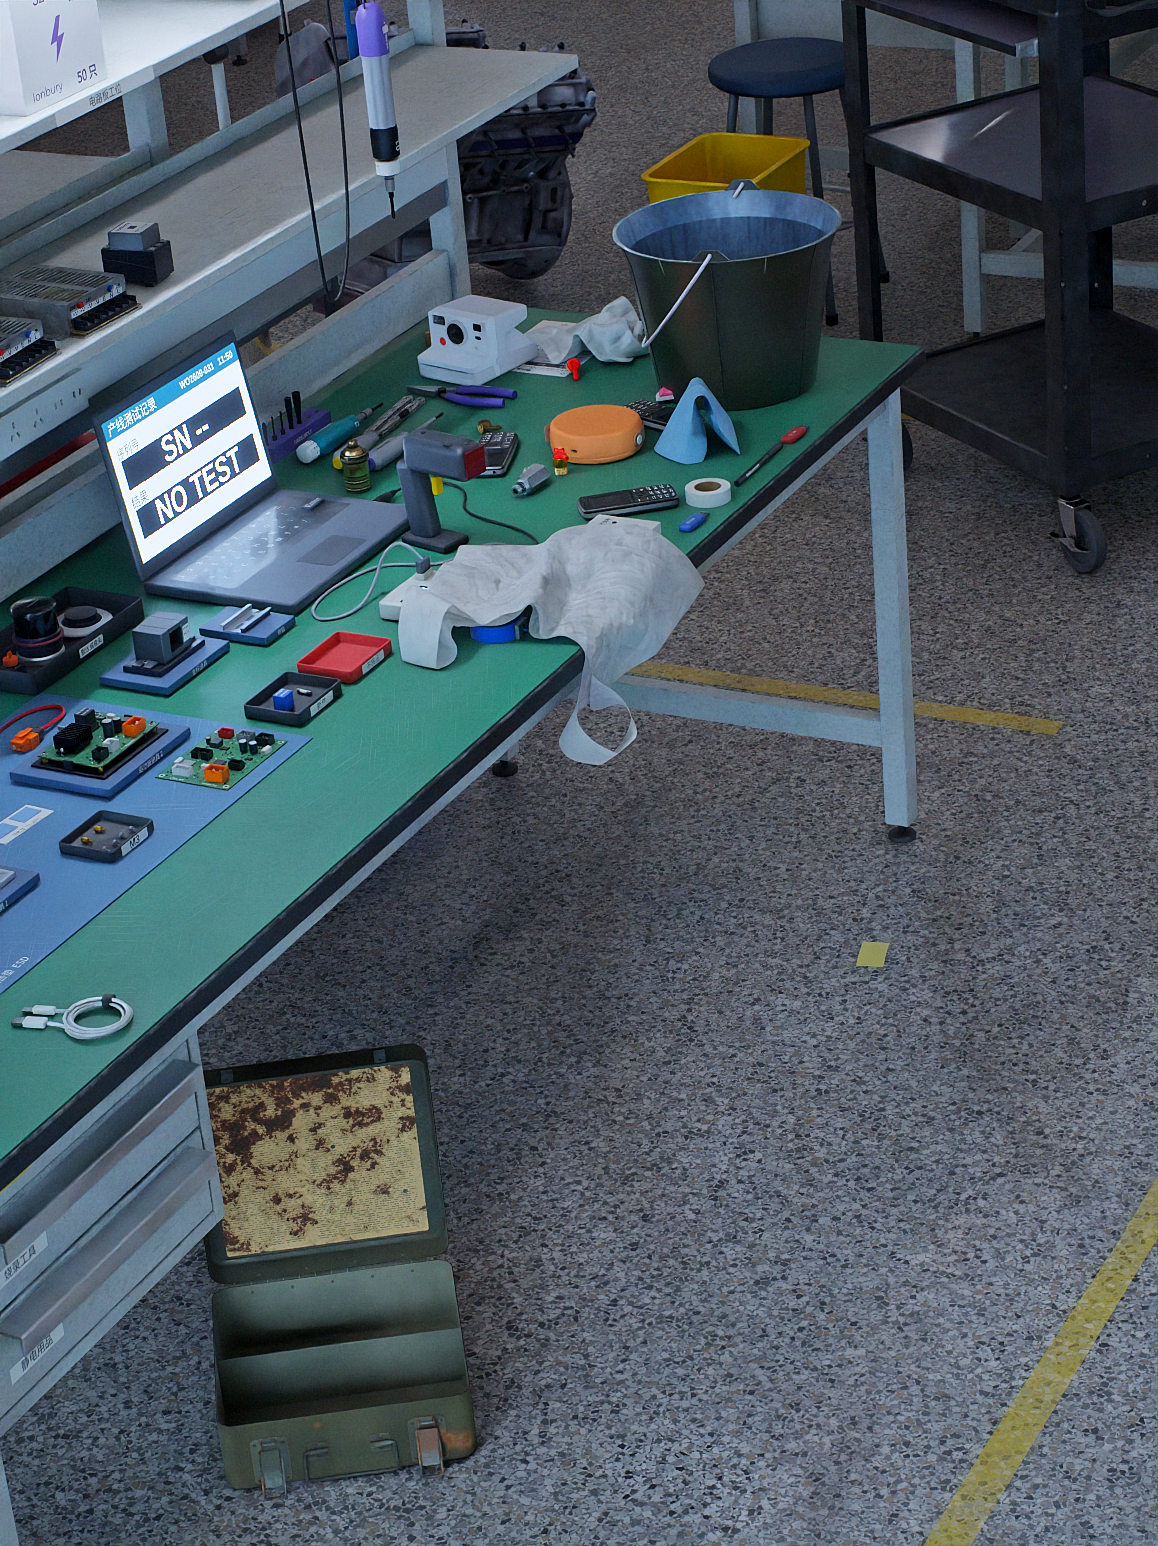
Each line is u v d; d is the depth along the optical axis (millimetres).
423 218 5184
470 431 4858
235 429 4592
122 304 4127
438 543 4474
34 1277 3434
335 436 4818
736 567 6348
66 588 4400
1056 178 5882
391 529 4515
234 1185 4256
